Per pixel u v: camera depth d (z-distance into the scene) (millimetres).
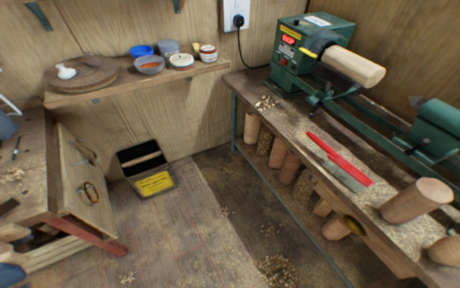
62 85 746
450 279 568
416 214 577
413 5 799
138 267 1202
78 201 812
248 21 1062
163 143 1500
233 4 971
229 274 1187
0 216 615
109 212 1086
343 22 919
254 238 1316
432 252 584
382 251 729
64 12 774
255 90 1125
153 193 1452
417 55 850
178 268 1202
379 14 905
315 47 856
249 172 1637
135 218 1386
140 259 1229
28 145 799
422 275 591
